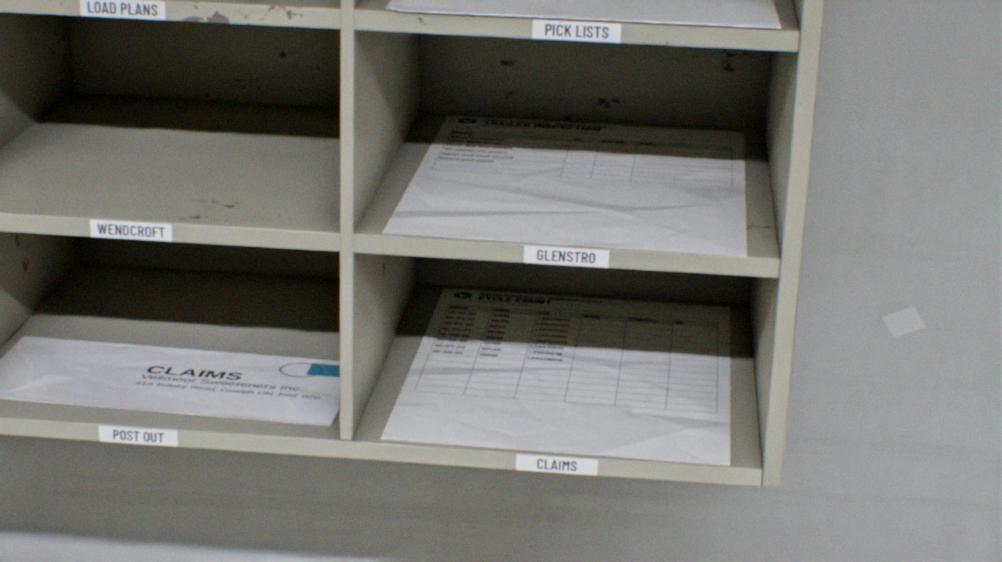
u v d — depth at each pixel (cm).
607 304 142.3
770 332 116.8
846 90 138.1
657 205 120.5
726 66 137.5
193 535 156.0
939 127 138.3
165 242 146.5
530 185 123.8
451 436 119.2
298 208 118.0
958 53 136.3
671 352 133.6
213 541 156.0
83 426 119.6
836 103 138.5
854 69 137.5
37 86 135.0
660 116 139.3
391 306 132.1
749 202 121.9
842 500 149.2
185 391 124.4
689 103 138.7
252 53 140.7
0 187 120.3
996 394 144.9
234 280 145.0
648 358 132.4
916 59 136.8
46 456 154.8
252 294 142.3
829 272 142.9
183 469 154.0
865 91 137.9
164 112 138.6
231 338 133.8
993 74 136.6
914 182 139.9
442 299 142.3
